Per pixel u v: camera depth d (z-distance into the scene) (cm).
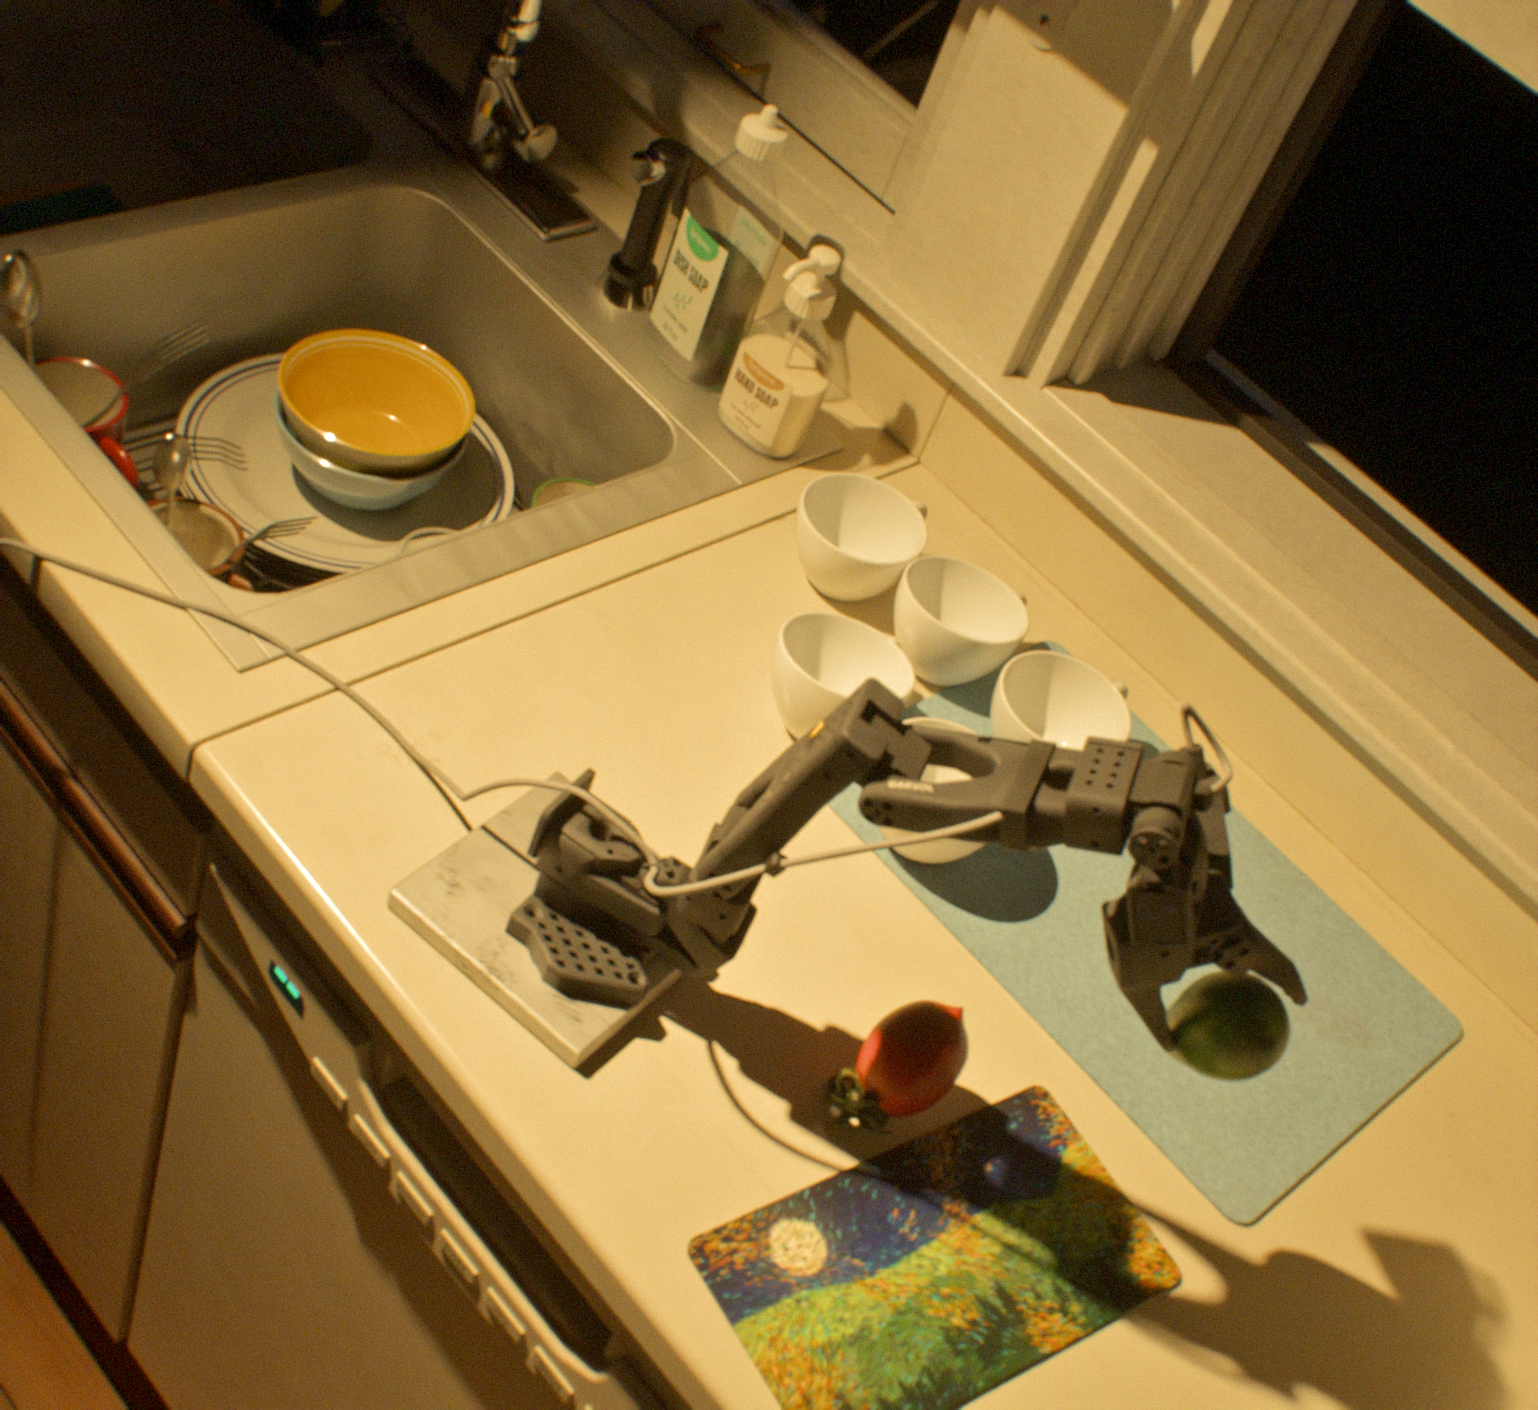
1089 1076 124.5
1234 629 143.2
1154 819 96.5
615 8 173.1
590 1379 114.4
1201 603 147.1
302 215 161.2
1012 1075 122.8
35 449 133.5
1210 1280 117.0
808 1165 114.1
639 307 163.7
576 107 176.5
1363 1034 133.7
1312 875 143.2
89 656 127.1
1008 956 128.9
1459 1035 136.4
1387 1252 122.4
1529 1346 120.8
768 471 154.9
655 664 137.5
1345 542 153.8
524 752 128.5
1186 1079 126.4
